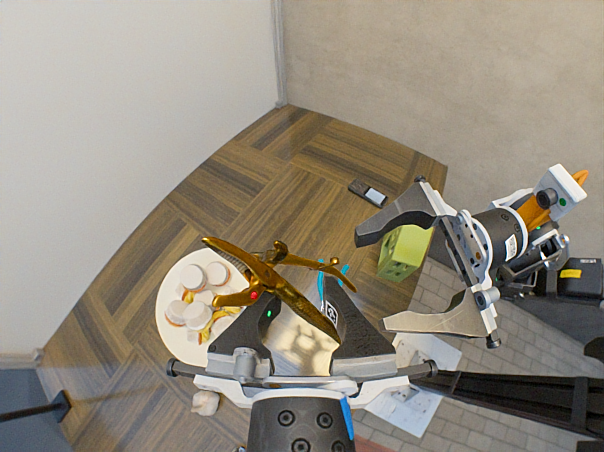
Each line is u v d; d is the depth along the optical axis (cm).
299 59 83.4
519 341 98.4
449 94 61.9
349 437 7.1
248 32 55.7
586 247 56.9
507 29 35.0
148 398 32.3
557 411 12.9
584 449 7.4
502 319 108.6
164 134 52.4
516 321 106.4
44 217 29.1
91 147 34.6
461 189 88.0
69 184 32.7
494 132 60.5
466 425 75.7
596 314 67.9
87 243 41.9
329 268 21.0
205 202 62.0
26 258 26.9
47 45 17.6
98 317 40.8
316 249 54.4
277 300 16.7
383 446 75.2
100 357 35.2
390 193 64.5
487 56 44.2
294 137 78.6
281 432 6.7
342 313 14.7
